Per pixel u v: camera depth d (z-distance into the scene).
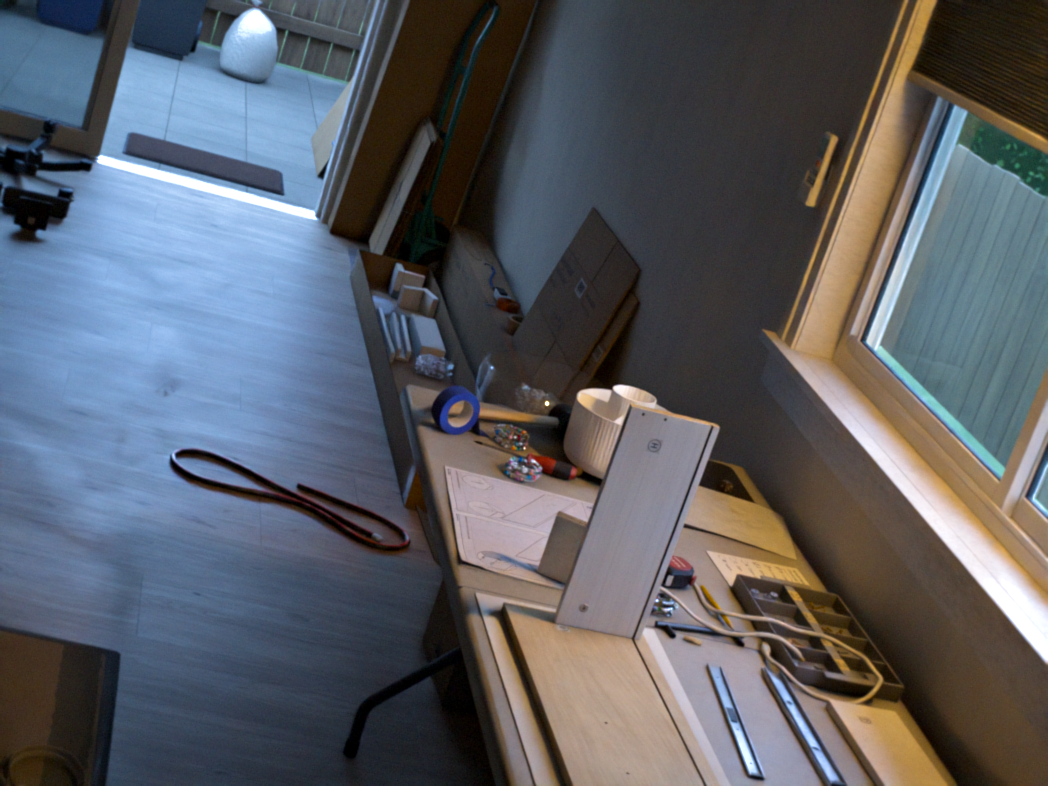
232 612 4.037
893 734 2.669
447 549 2.871
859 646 2.970
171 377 5.335
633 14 5.712
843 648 2.964
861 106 3.666
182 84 9.617
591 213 5.566
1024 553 2.829
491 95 7.345
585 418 3.338
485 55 7.246
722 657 2.786
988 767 2.606
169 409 5.087
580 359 5.026
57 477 4.411
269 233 7.246
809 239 3.815
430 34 7.159
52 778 3.174
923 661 2.884
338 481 4.983
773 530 3.416
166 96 9.187
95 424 4.809
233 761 3.443
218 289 6.314
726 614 2.913
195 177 7.745
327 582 4.347
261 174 8.128
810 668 2.774
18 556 3.950
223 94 9.700
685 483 2.624
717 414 4.100
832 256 3.686
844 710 2.698
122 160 7.631
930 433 3.264
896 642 2.991
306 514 4.696
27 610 3.735
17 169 6.806
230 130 8.878
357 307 6.608
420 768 3.648
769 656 2.815
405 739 3.742
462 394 3.347
